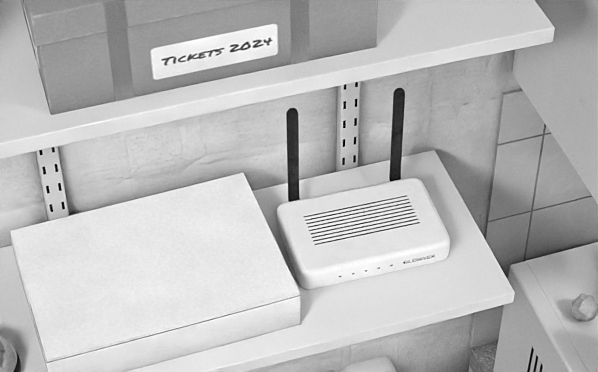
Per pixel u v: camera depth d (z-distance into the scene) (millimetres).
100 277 1575
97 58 1230
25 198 1670
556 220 2008
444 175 1771
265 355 1563
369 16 1294
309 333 1585
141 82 1265
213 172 1738
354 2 1277
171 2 1208
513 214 1967
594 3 1490
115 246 1610
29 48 1332
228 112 1679
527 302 1888
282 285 1563
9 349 1527
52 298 1552
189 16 1230
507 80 1786
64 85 1239
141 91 1272
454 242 1685
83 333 1515
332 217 1670
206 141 1701
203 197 1667
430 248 1635
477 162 1877
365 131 1769
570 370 1789
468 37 1334
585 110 1578
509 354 2006
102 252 1603
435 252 1640
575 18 1547
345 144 1752
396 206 1682
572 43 1571
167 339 1532
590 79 1546
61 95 1246
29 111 1264
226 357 1561
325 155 1779
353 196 1696
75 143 1635
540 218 1993
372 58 1312
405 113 1768
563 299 1878
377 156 1809
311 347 1576
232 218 1641
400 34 1339
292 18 1268
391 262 1631
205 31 1247
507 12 1364
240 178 1690
